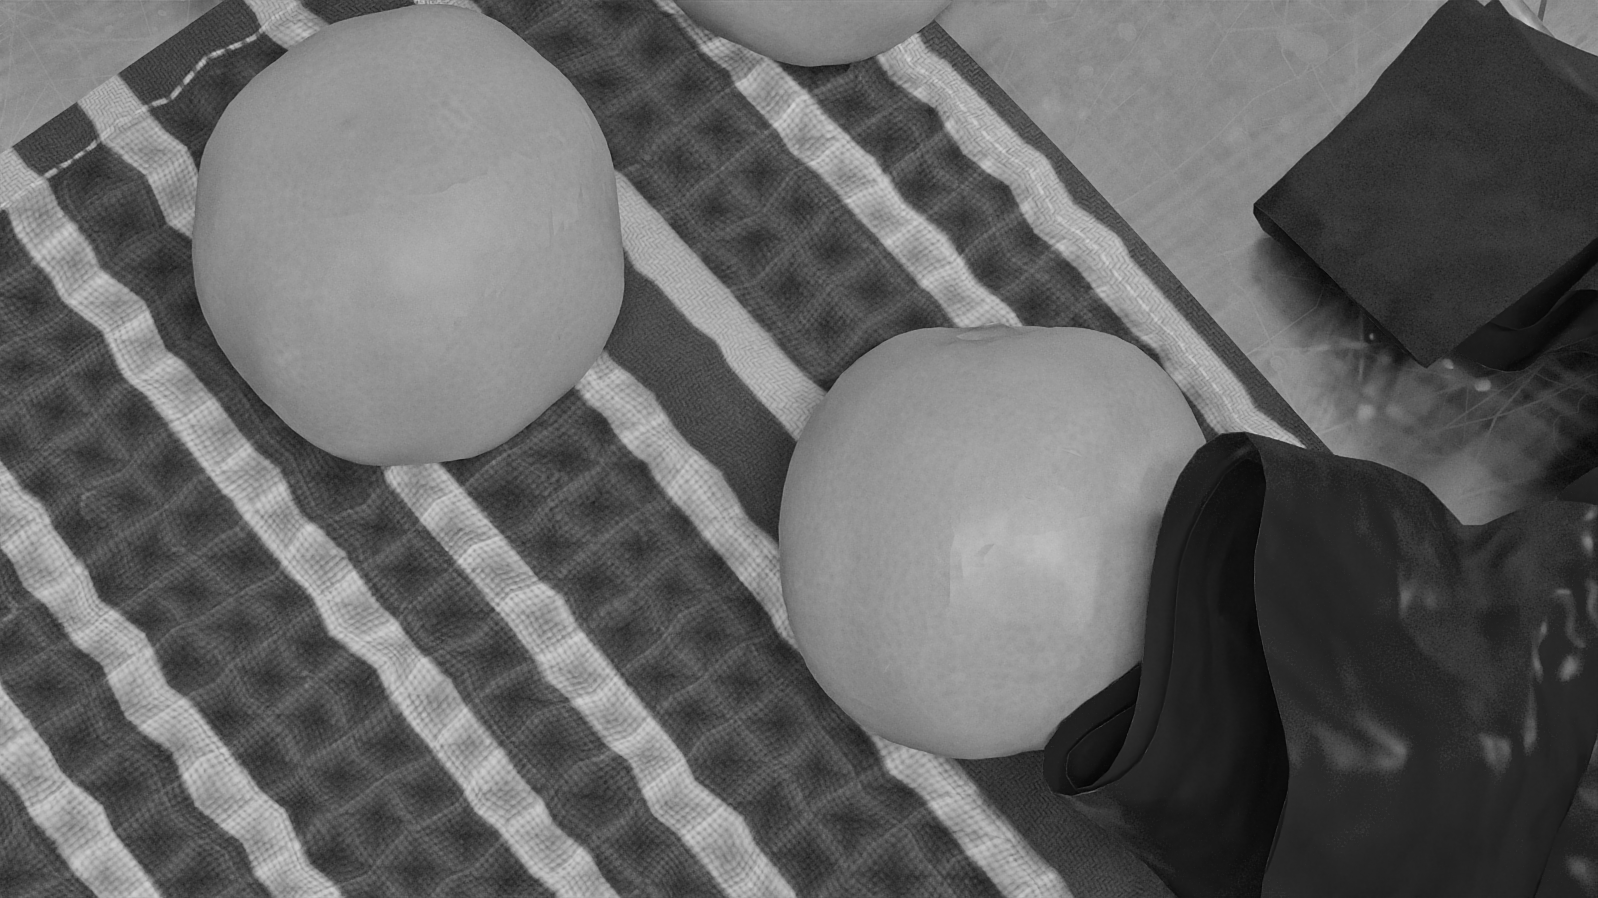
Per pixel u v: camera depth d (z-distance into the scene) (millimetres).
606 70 708
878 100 706
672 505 675
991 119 704
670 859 650
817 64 686
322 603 668
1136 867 649
